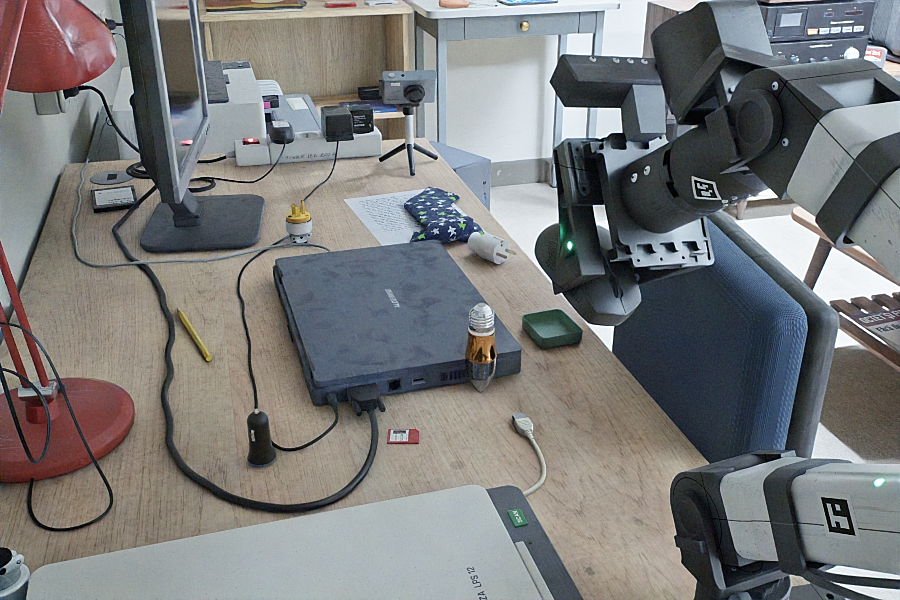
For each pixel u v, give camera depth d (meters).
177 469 0.865
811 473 0.547
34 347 0.862
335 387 0.956
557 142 3.721
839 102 0.469
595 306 0.705
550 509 0.811
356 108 1.735
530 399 0.974
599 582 0.730
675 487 0.649
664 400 1.042
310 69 3.401
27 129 1.454
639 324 1.116
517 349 1.008
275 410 0.956
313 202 1.526
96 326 1.126
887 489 0.479
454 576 0.668
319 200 1.535
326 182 1.619
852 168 0.453
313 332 1.045
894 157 0.437
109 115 1.613
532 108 3.720
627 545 0.769
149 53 1.132
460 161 2.987
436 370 0.985
